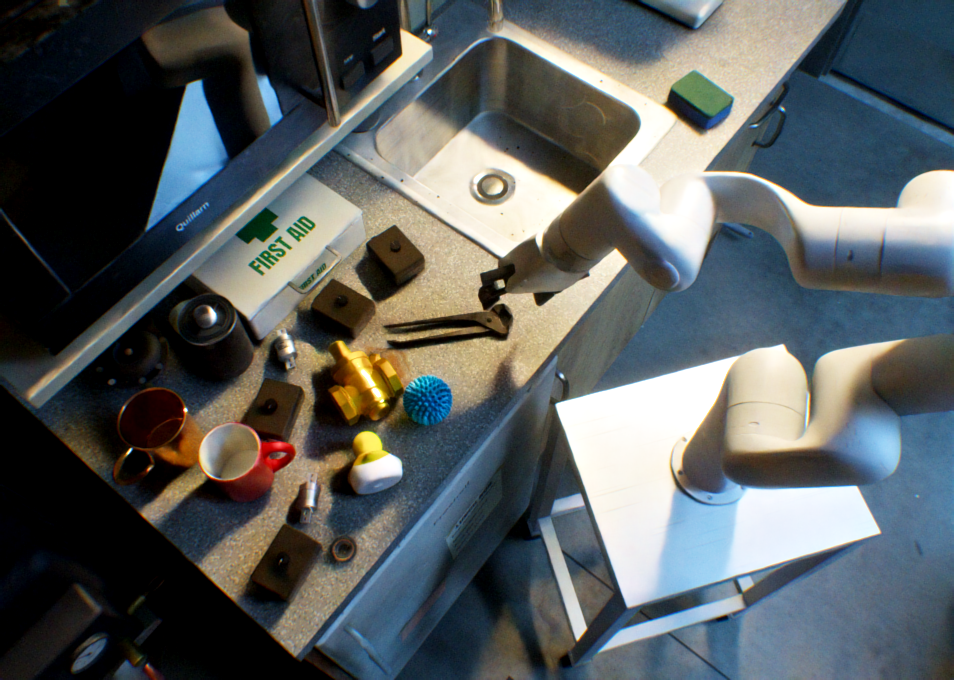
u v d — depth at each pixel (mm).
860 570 1942
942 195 791
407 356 1197
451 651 1860
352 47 789
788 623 1886
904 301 2292
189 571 1784
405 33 905
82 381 1180
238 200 797
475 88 1581
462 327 1220
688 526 1217
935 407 871
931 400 865
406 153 1506
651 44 1498
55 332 683
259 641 1872
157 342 1165
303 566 1020
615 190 866
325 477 1111
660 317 2270
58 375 710
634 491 1243
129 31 575
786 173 2508
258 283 1171
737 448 961
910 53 2490
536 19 1530
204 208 747
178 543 1069
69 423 1149
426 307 1236
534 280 1018
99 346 731
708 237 907
